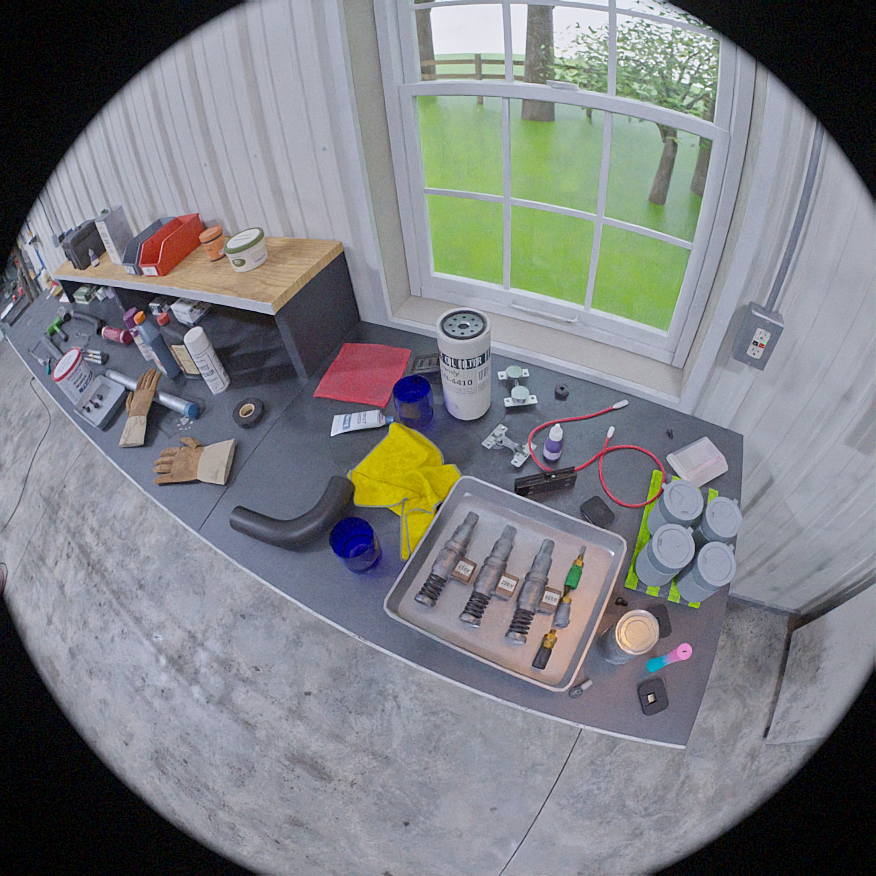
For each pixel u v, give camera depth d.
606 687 0.637
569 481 0.867
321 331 1.098
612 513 0.827
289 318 0.964
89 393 1.172
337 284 1.089
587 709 0.617
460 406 0.956
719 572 0.629
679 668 0.635
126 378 1.157
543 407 1.014
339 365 1.133
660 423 0.967
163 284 1.047
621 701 0.616
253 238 0.950
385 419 0.995
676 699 0.599
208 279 1.009
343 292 1.126
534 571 0.744
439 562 0.761
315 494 0.909
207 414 1.072
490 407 1.023
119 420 1.095
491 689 0.657
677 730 0.561
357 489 0.903
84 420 1.115
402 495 0.871
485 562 0.768
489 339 0.845
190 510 0.894
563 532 0.823
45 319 1.749
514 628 0.684
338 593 0.776
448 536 0.835
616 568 0.727
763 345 0.690
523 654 0.688
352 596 0.772
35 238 1.957
